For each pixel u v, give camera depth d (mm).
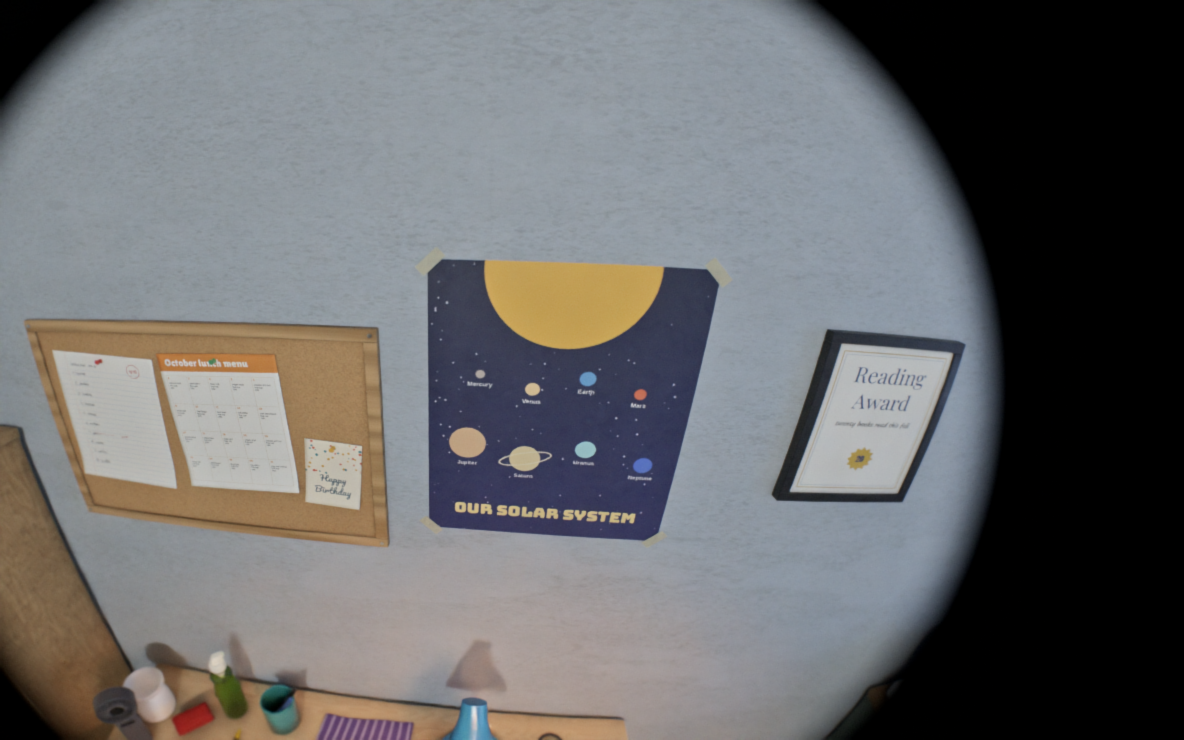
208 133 622
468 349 716
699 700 1014
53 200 679
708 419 725
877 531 781
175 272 711
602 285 658
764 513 786
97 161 649
